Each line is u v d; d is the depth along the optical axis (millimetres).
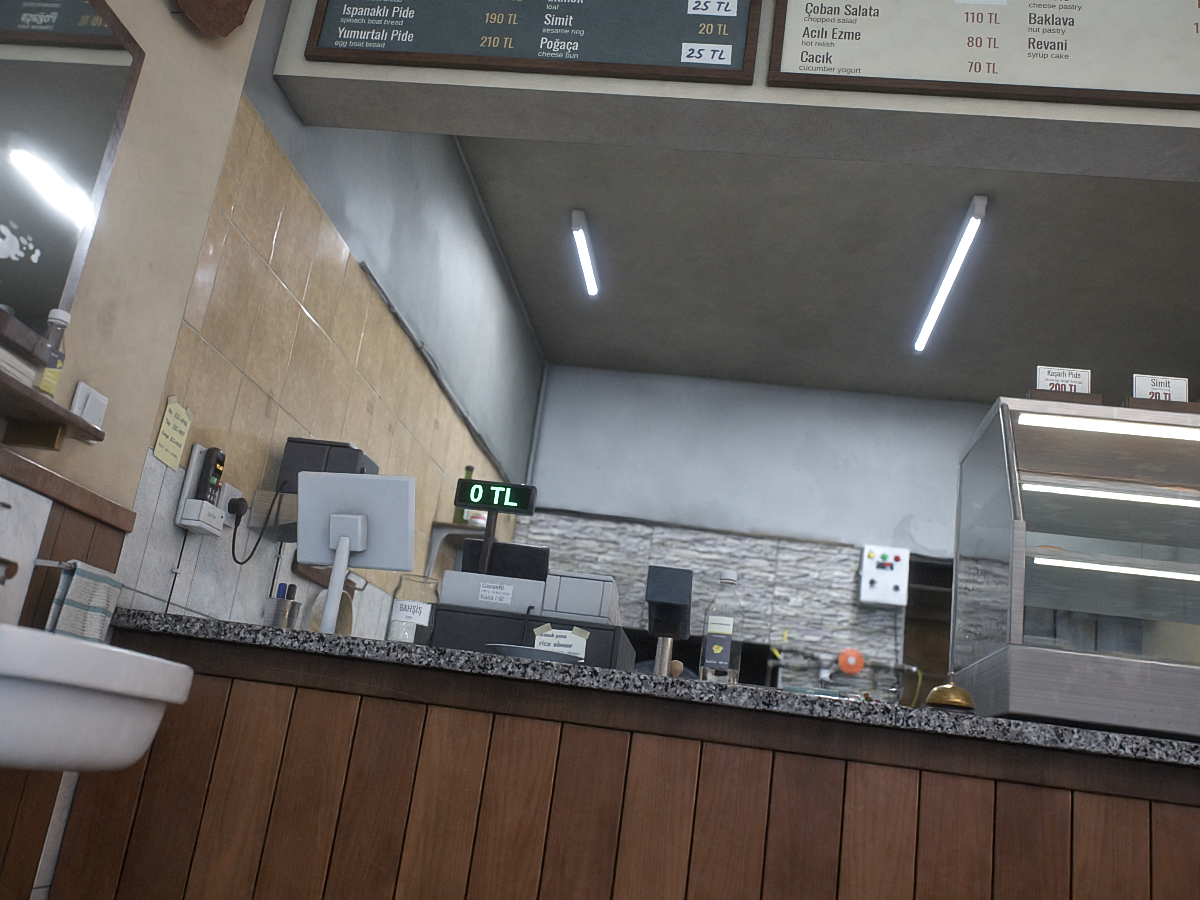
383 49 2427
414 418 3718
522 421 5450
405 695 1952
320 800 1921
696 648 5707
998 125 2280
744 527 5518
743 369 5572
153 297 2069
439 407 3997
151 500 2130
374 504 2172
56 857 1937
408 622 1994
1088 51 2259
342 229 2940
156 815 1942
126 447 2029
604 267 4678
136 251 1998
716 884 1820
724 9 2373
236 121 2312
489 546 2308
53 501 1832
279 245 2571
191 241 2184
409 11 2451
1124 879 1764
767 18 2373
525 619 2184
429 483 3968
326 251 2846
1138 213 3743
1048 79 2249
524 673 1907
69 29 1714
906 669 5062
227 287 2344
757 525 5515
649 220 4240
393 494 2158
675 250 4446
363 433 3247
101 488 1964
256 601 2639
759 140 2446
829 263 4377
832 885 1804
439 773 1915
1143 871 1765
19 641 1188
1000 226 3941
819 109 2309
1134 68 2237
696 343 5332
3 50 1575
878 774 1846
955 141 2353
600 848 1855
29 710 1222
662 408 5746
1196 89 2210
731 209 4078
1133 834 1782
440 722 1941
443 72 2412
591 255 4515
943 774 1836
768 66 2337
